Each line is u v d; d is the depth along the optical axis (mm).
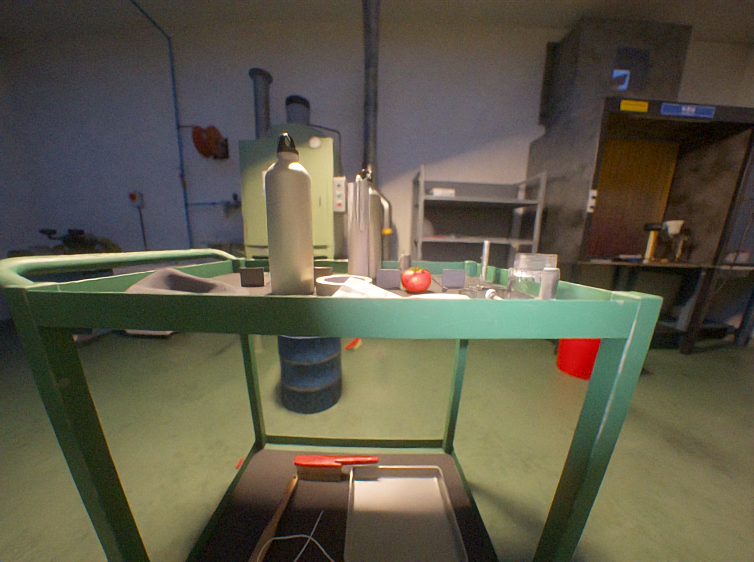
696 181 1678
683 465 813
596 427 250
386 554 500
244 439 956
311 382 1091
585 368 1387
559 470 818
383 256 1977
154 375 1390
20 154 2098
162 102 2021
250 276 450
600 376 249
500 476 805
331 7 1751
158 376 1382
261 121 1756
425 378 1456
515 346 1912
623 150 1800
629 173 1828
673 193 1827
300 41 1909
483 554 498
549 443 941
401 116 2037
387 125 2055
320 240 1569
